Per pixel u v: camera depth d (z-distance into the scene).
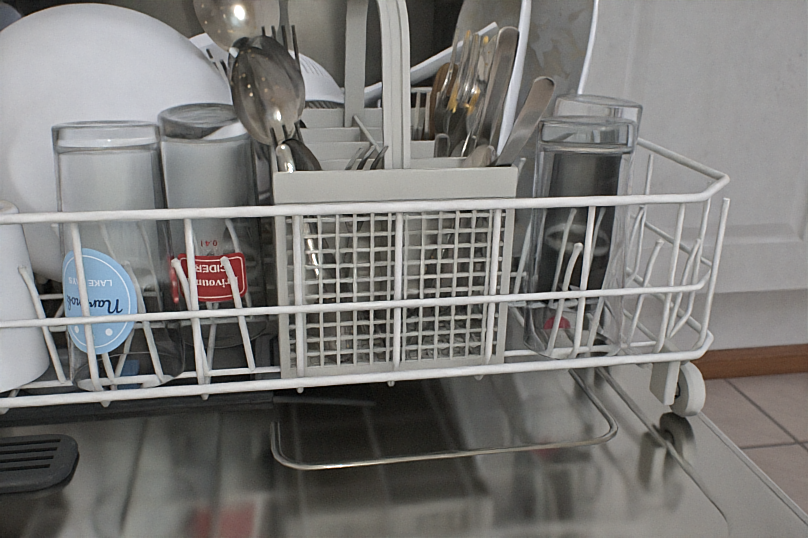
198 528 0.416
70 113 0.495
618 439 0.506
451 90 0.581
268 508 0.433
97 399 0.422
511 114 0.574
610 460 0.484
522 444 0.498
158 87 0.521
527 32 0.573
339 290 0.453
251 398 0.539
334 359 0.478
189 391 0.430
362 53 0.601
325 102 0.758
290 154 0.461
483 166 0.461
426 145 0.542
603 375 0.587
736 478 0.465
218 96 0.565
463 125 0.536
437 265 0.458
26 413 0.513
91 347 0.416
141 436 0.498
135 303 0.435
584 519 0.430
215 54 0.635
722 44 0.857
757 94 0.886
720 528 0.425
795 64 0.882
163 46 0.539
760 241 0.959
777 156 0.919
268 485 0.453
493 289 0.447
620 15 0.825
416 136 0.576
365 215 0.452
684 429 0.515
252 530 0.416
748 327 1.087
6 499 0.436
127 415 0.521
